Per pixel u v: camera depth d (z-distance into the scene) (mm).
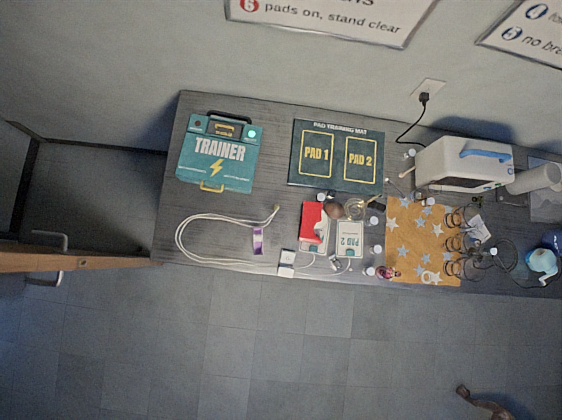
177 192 1103
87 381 1774
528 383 1970
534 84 847
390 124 1209
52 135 1842
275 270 1085
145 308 1875
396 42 781
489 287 1134
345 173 1140
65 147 1995
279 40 848
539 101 923
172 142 1131
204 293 1917
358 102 1125
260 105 1180
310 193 1139
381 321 1969
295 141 1145
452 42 754
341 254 1107
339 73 967
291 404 1846
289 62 943
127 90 1214
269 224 1109
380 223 1141
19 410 1704
